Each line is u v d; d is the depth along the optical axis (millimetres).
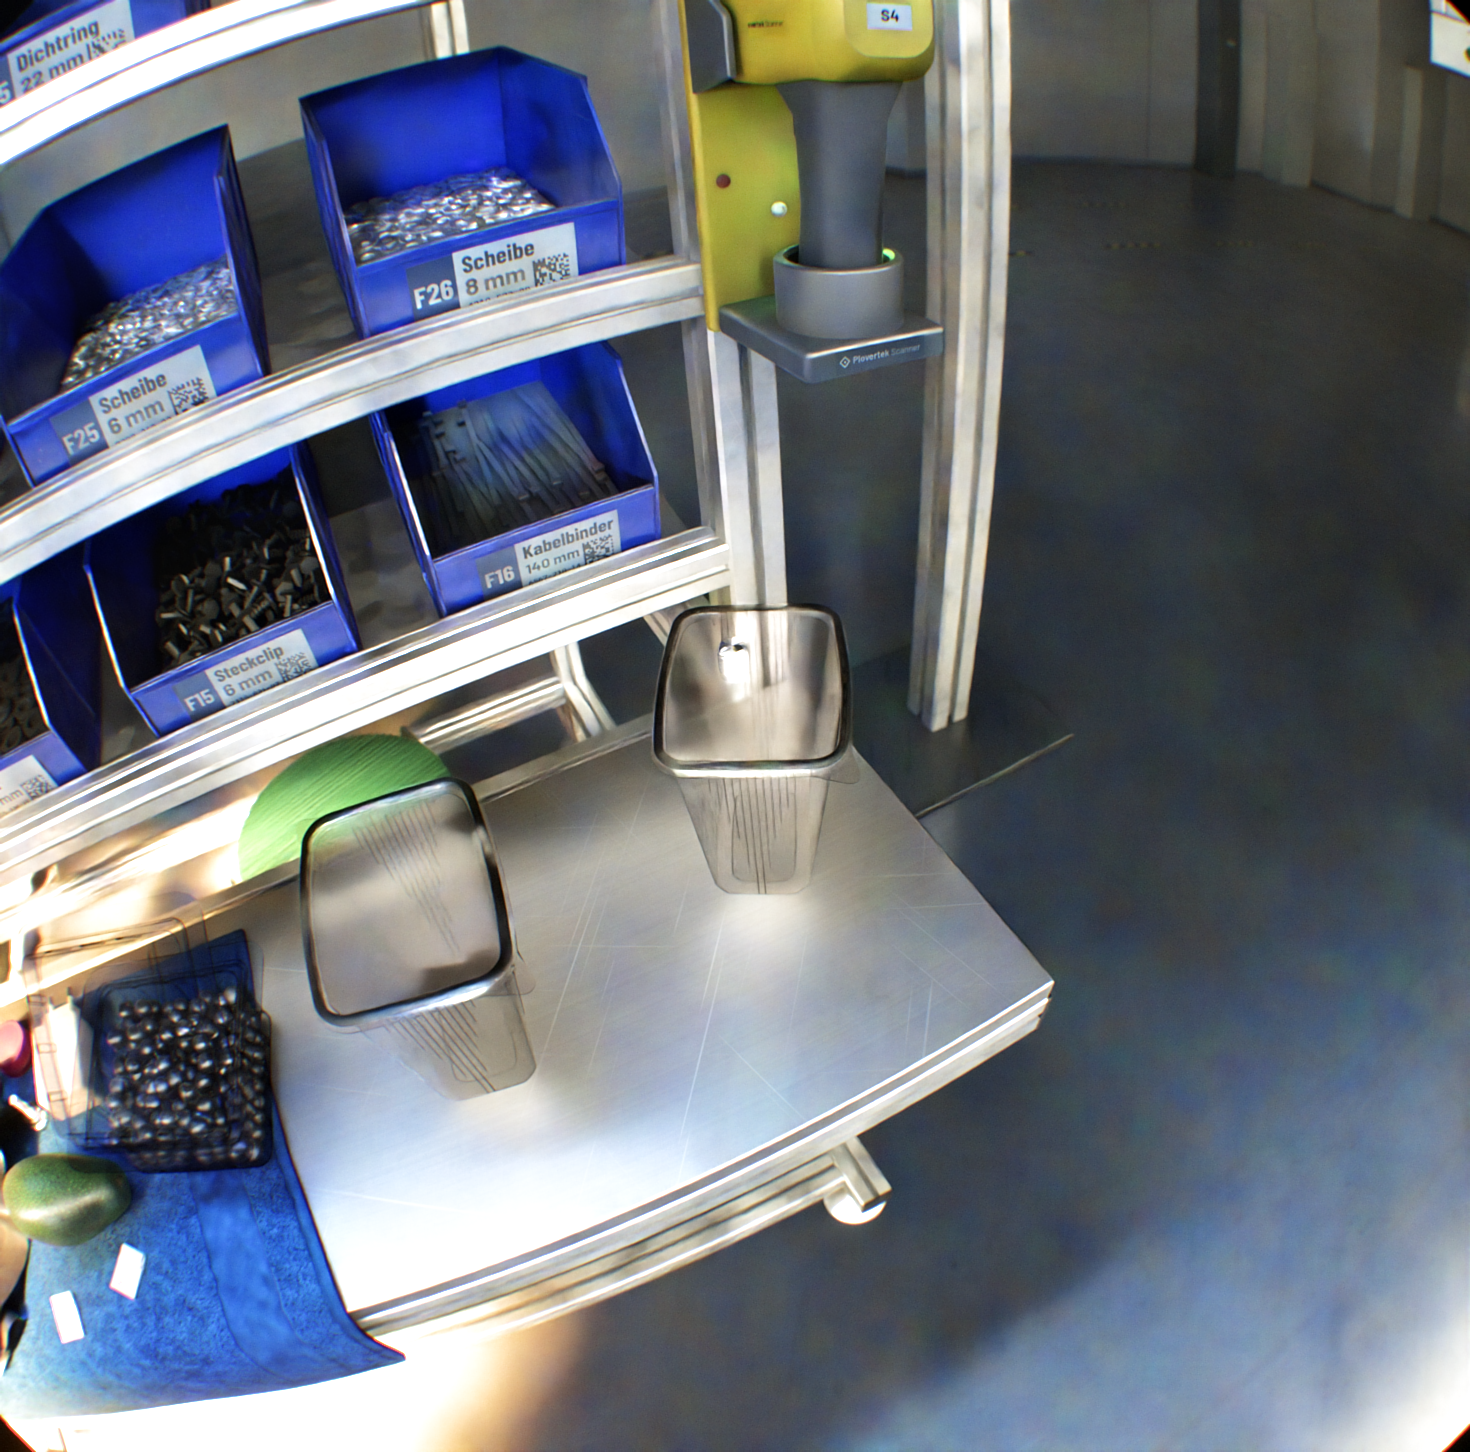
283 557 587
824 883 524
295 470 456
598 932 509
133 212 432
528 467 617
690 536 568
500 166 562
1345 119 6527
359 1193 393
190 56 241
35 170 3033
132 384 346
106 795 438
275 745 484
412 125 502
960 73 843
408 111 491
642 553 558
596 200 409
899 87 315
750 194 406
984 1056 487
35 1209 308
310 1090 437
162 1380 305
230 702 487
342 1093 436
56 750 432
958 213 982
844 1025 458
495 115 526
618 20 4237
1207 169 6688
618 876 537
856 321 387
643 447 527
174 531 571
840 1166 966
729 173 394
